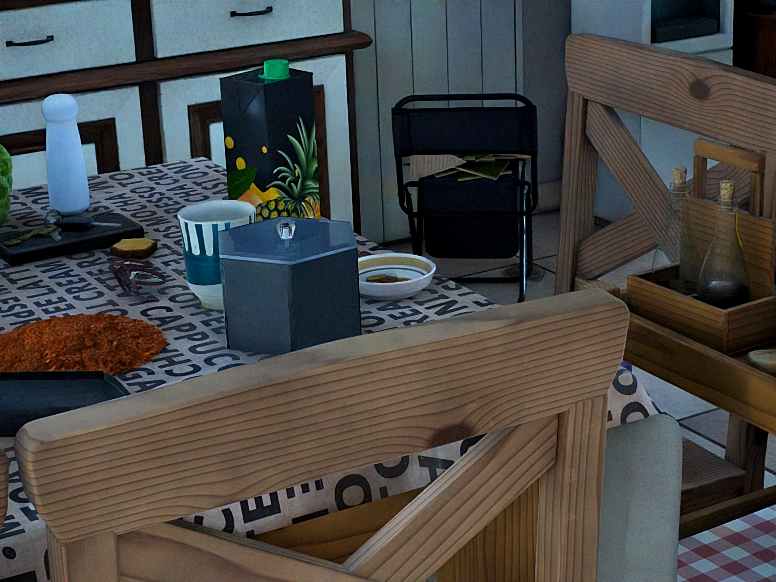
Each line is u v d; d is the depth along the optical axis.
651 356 1.659
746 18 4.456
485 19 4.369
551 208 4.656
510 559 1.548
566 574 1.310
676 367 1.626
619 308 1.237
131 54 3.409
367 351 1.138
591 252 2.282
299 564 1.181
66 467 1.045
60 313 1.690
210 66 3.494
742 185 1.980
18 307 1.713
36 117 3.343
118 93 3.418
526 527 1.547
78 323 1.593
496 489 1.255
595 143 2.242
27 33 3.285
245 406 1.098
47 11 3.294
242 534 1.304
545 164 4.615
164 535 1.113
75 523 1.064
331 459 1.151
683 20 4.318
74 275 1.807
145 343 1.575
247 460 1.115
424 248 4.379
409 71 4.295
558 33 4.515
